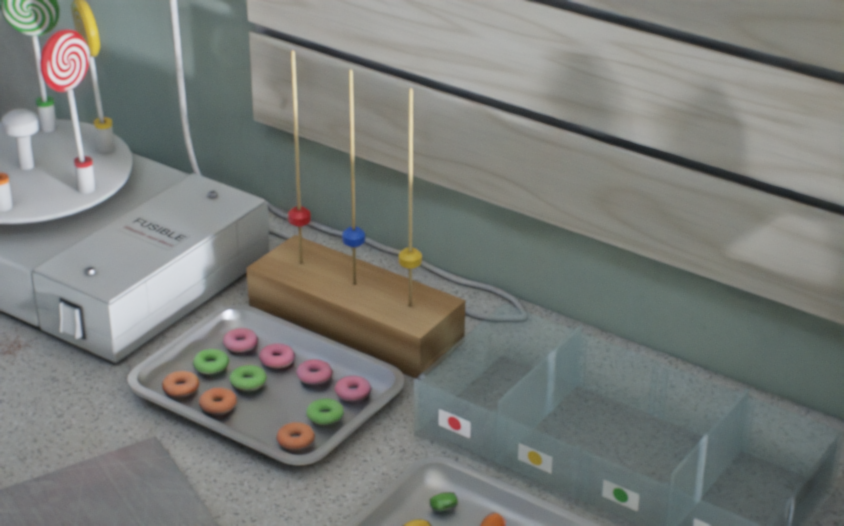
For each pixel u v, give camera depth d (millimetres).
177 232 1504
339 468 1334
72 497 1295
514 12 1381
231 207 1542
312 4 1507
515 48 1396
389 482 1319
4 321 1505
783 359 1404
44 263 1460
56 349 1469
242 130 1662
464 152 1480
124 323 1435
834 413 1399
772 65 1269
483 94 1438
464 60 1434
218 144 1692
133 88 1729
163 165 1614
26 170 1560
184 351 1451
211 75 1653
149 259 1466
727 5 1265
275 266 1501
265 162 1663
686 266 1394
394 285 1476
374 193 1594
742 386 1430
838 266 1310
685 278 1425
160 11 1654
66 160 1577
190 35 1645
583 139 1397
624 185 1394
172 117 1714
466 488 1304
